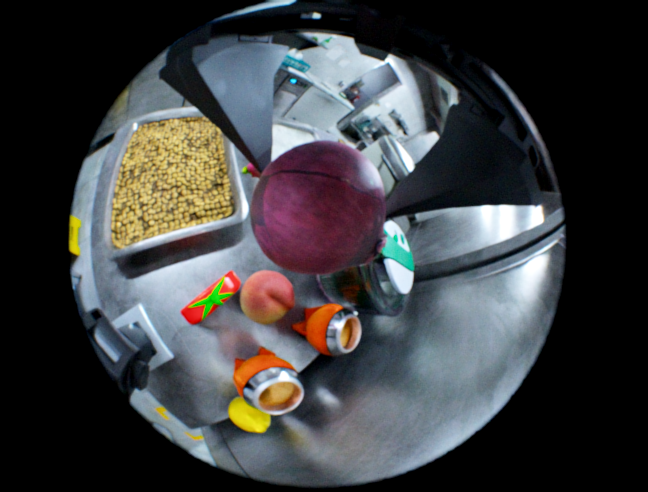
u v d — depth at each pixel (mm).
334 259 59
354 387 184
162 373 78
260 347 205
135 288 102
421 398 99
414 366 170
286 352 236
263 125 57
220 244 222
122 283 84
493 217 379
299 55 757
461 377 85
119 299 71
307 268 63
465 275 309
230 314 200
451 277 352
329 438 83
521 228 161
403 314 338
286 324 257
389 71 2542
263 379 115
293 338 255
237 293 219
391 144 489
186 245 182
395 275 235
